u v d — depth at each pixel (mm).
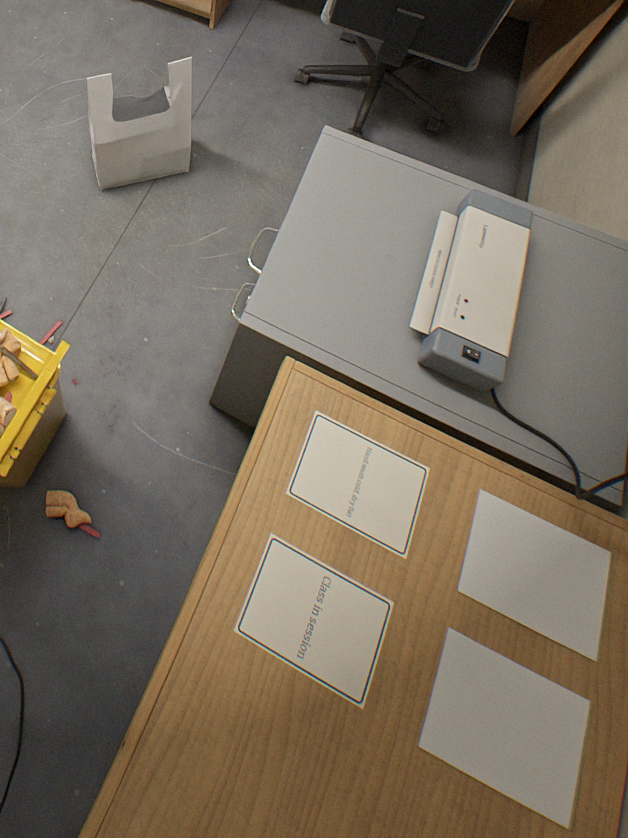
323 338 977
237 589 739
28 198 1978
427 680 667
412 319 958
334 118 2111
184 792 619
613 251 1034
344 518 779
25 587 1336
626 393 890
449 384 920
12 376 1118
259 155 2034
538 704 640
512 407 893
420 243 1069
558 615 692
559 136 1714
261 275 1050
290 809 604
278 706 663
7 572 1356
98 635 1274
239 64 2287
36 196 1981
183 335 1681
